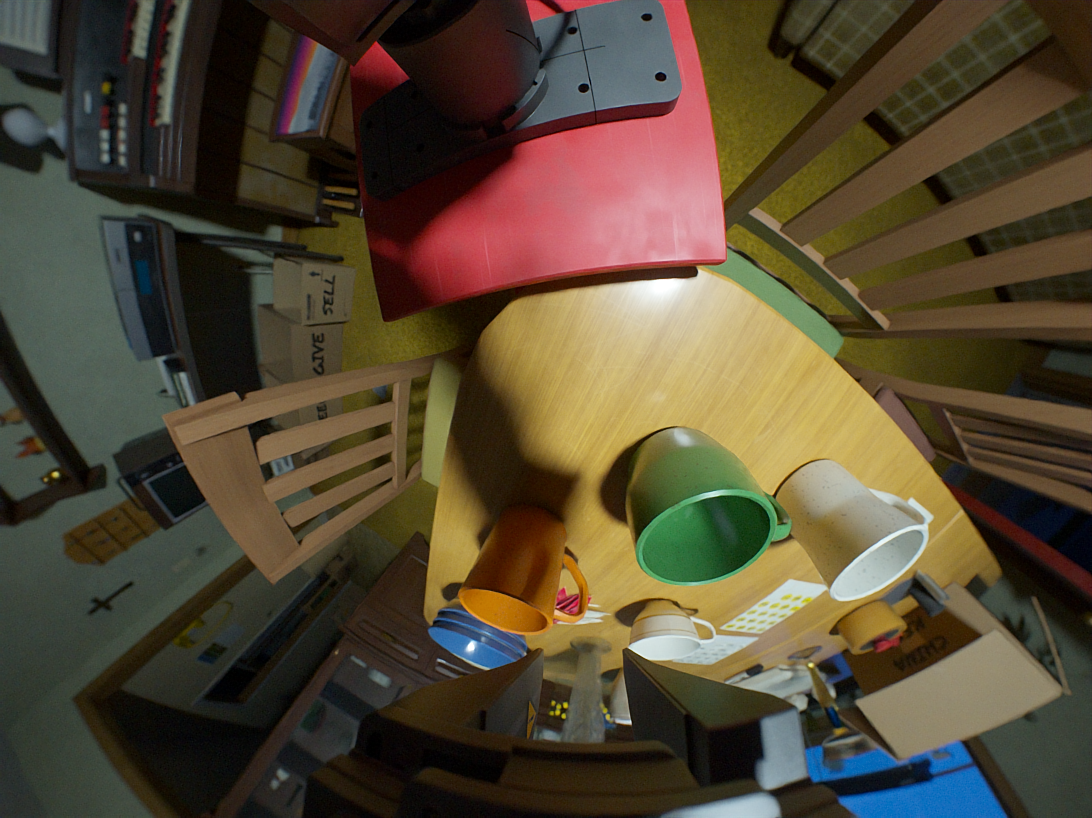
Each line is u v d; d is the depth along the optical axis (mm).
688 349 149
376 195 109
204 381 730
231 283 702
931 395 226
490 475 228
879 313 212
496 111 74
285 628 3891
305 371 950
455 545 294
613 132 85
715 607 252
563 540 217
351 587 2830
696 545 150
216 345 741
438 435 601
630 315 149
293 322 807
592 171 96
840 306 583
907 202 341
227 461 198
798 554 193
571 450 198
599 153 91
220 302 687
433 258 130
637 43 55
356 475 1553
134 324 256
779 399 144
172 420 124
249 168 416
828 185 438
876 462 137
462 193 111
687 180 88
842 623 220
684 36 53
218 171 336
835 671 297
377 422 444
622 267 115
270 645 3448
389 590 1202
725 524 145
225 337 773
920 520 83
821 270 226
